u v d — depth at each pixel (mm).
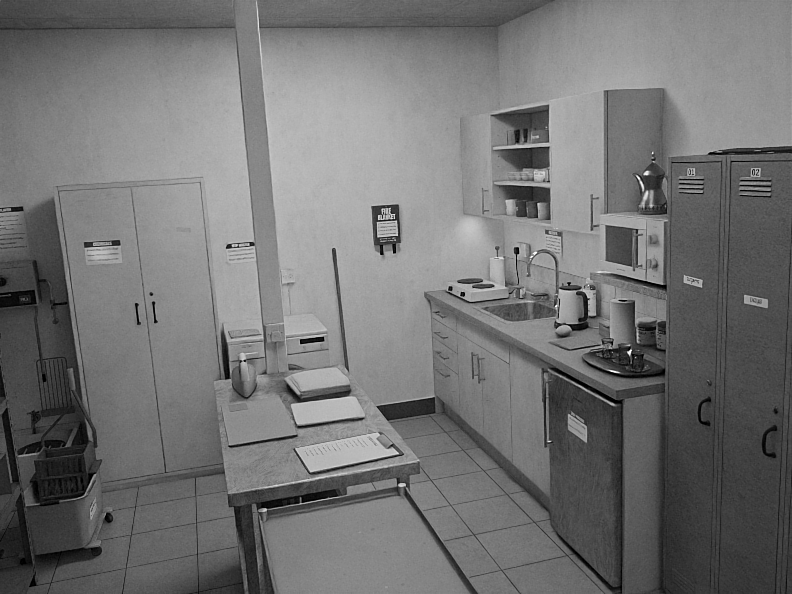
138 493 4215
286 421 2680
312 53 4609
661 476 2937
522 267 4912
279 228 4730
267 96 4574
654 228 2865
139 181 4083
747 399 2363
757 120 2789
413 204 4959
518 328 3878
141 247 4079
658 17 3291
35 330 4159
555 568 3226
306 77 4622
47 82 4216
